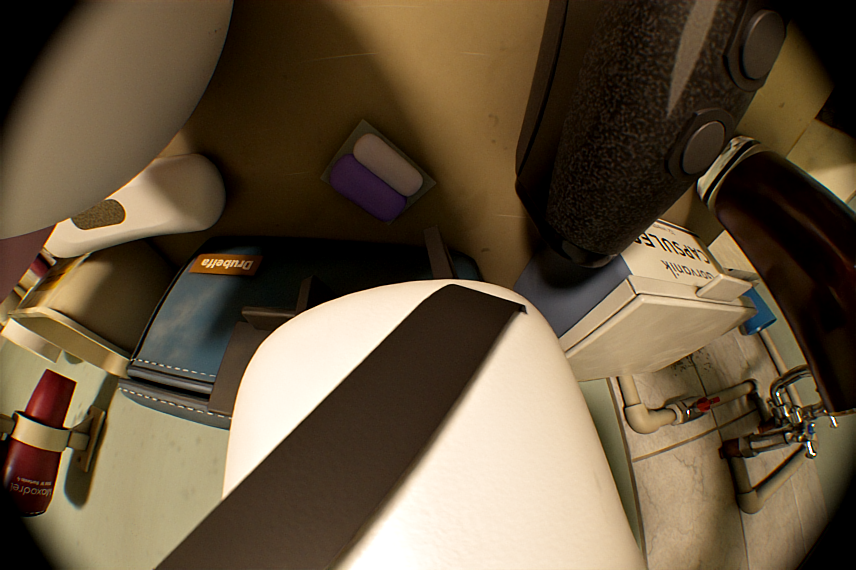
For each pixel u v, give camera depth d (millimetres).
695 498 179
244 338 95
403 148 106
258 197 121
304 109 87
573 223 64
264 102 81
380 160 99
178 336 96
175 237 136
